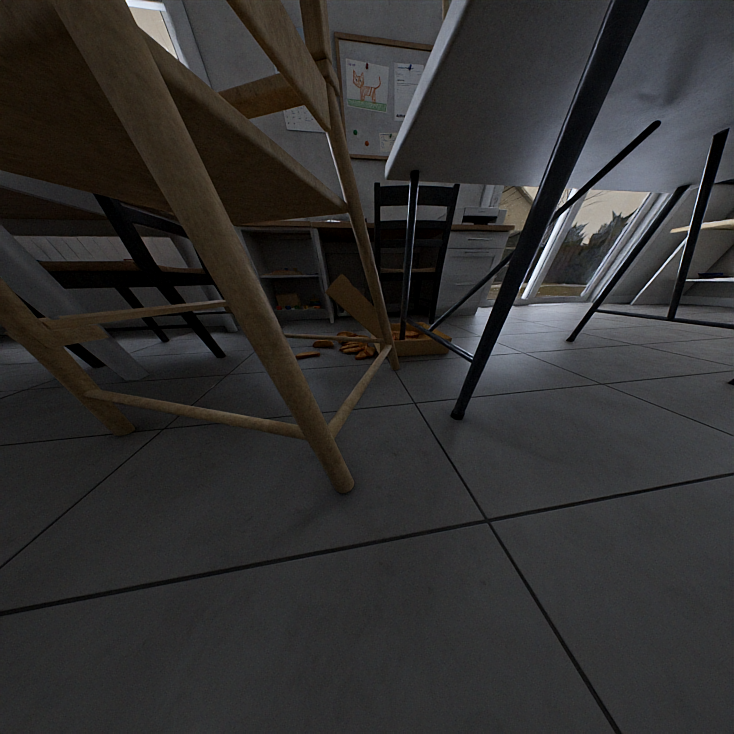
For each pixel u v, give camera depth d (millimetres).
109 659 172
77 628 188
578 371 677
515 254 243
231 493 306
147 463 360
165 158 111
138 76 98
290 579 217
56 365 314
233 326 1286
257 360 822
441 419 458
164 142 109
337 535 253
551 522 262
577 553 233
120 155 209
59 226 886
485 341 320
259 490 310
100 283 617
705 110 332
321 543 246
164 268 705
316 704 152
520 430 421
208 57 976
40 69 125
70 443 408
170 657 173
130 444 403
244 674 165
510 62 252
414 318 1635
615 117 343
